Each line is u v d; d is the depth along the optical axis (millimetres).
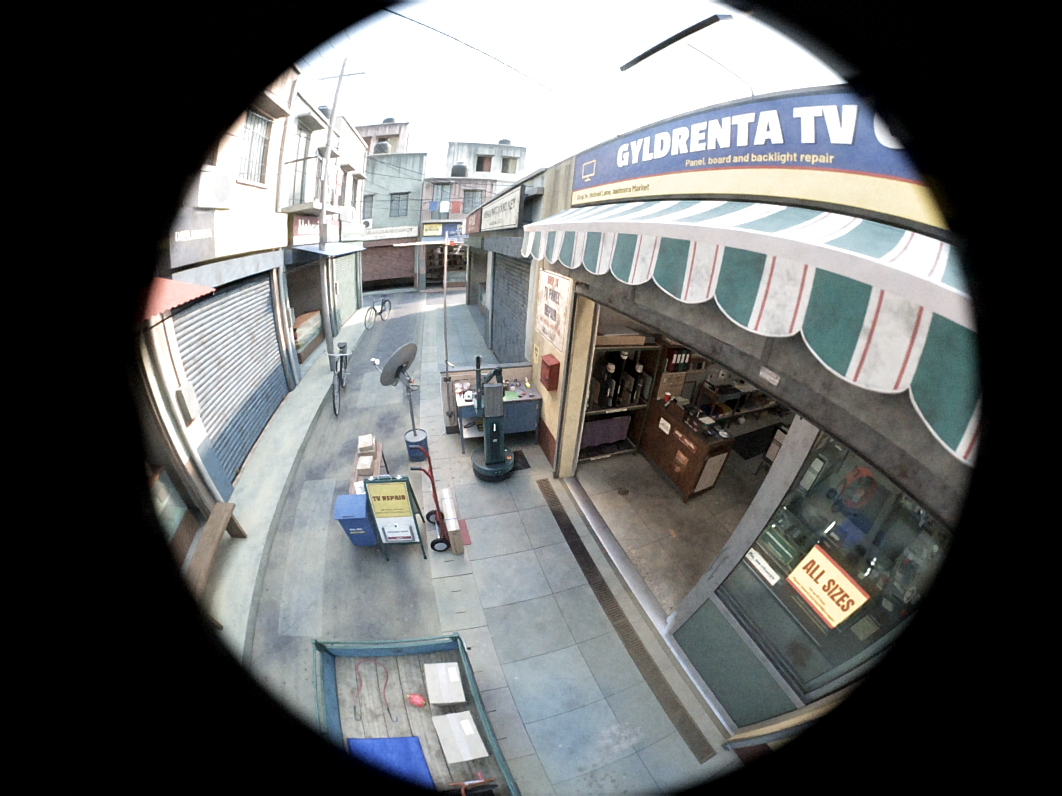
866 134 468
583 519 3392
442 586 2405
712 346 1512
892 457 653
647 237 1153
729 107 980
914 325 340
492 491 3653
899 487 597
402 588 2282
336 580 2129
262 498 2511
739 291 789
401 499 2462
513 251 4371
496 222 5075
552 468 4157
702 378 5149
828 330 546
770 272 682
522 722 1367
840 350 521
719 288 864
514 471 4027
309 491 3014
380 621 1914
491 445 3615
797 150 774
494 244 5645
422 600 2223
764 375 1225
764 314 716
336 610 1854
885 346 414
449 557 2718
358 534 2309
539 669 1807
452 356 7346
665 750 1110
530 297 4425
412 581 2378
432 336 8596
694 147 1289
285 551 2173
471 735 884
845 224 597
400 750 732
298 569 2061
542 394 4279
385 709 949
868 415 577
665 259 1076
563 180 3032
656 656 1916
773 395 1175
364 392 5388
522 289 5079
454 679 1170
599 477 4069
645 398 4369
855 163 569
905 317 358
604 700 1566
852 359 495
